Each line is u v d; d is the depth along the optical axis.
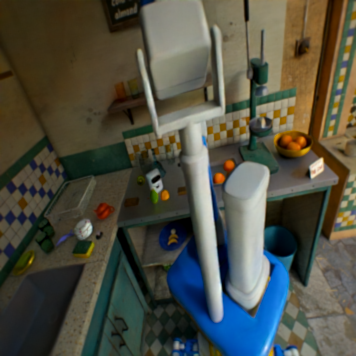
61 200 1.432
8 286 0.972
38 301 1.044
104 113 1.345
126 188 1.354
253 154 1.255
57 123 1.377
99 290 0.881
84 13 1.085
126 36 1.136
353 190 1.434
